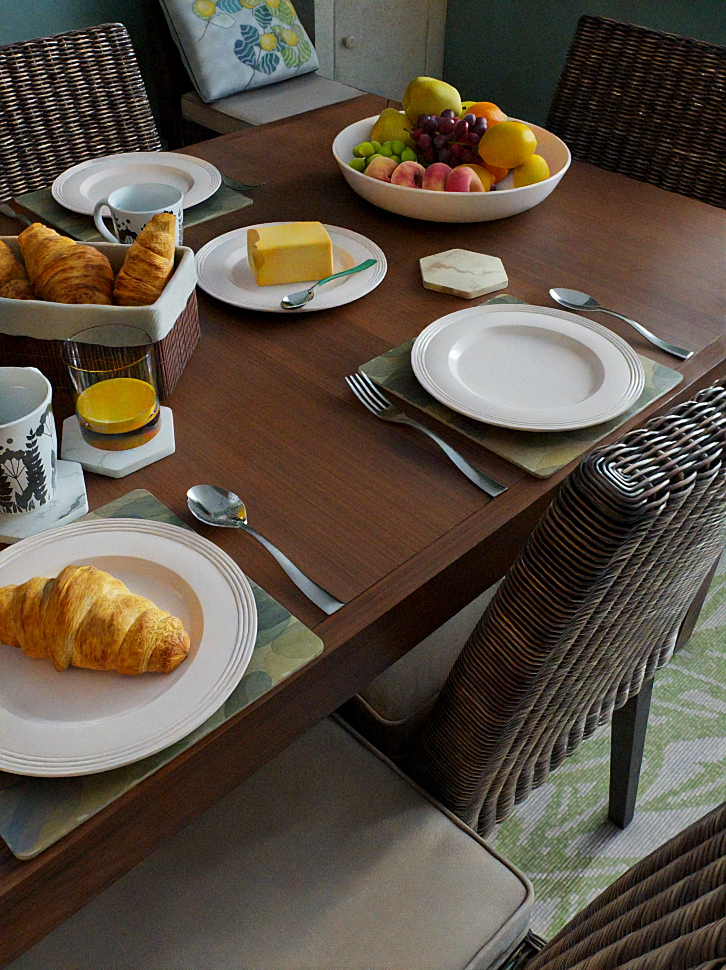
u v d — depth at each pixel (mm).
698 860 487
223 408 875
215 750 598
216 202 1241
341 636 659
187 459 814
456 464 804
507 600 678
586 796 1395
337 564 715
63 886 547
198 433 844
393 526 749
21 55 1334
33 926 545
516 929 782
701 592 1526
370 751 897
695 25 2522
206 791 615
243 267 1088
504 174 1267
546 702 796
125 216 991
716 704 1530
